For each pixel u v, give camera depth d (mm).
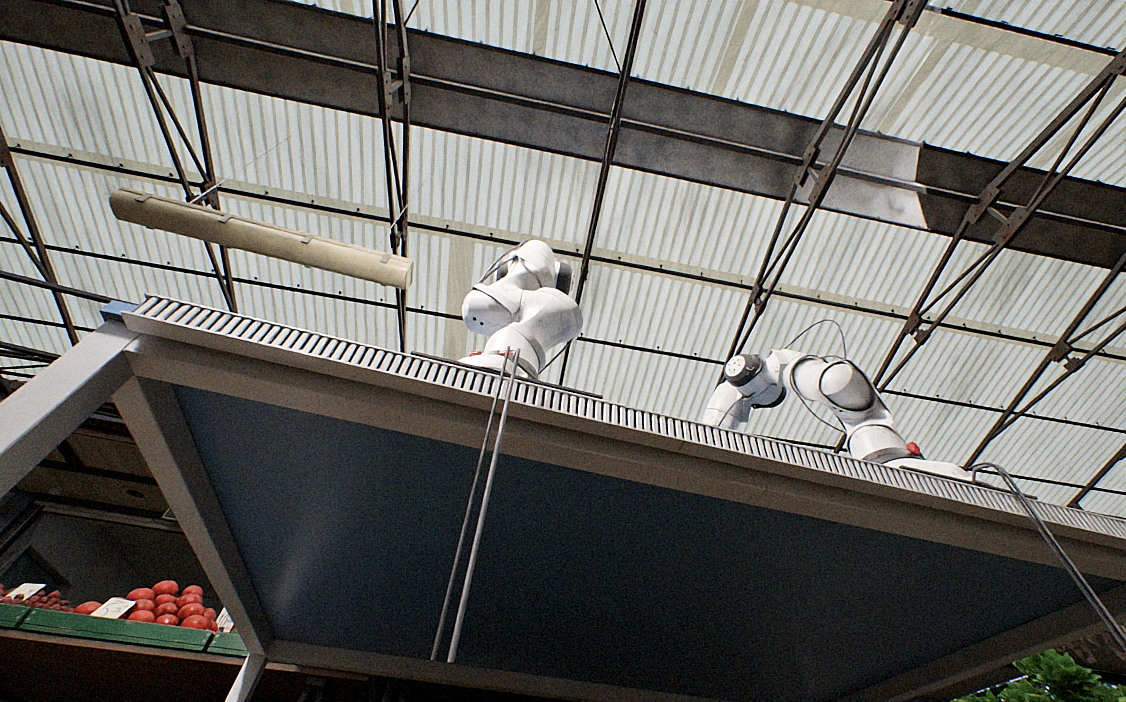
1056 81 2698
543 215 3365
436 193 3303
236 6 2713
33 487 4028
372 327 3798
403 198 3240
